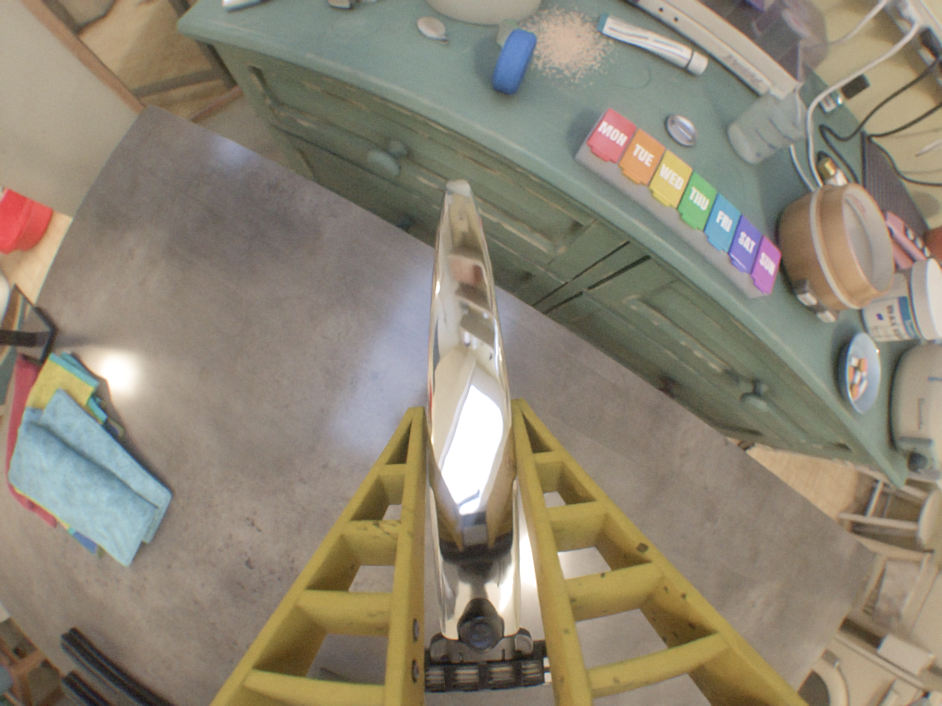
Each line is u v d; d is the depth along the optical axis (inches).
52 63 10.33
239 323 11.22
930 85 7.02
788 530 13.07
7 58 7.12
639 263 12.94
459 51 9.67
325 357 11.48
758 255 9.25
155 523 10.24
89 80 13.81
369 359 11.62
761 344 11.11
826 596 13.36
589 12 10.32
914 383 9.65
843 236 7.63
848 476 47.84
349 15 9.39
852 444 13.35
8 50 6.79
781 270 10.49
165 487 10.41
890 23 6.45
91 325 10.45
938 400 8.27
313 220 11.64
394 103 9.93
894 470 11.12
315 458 11.28
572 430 12.16
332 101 12.83
